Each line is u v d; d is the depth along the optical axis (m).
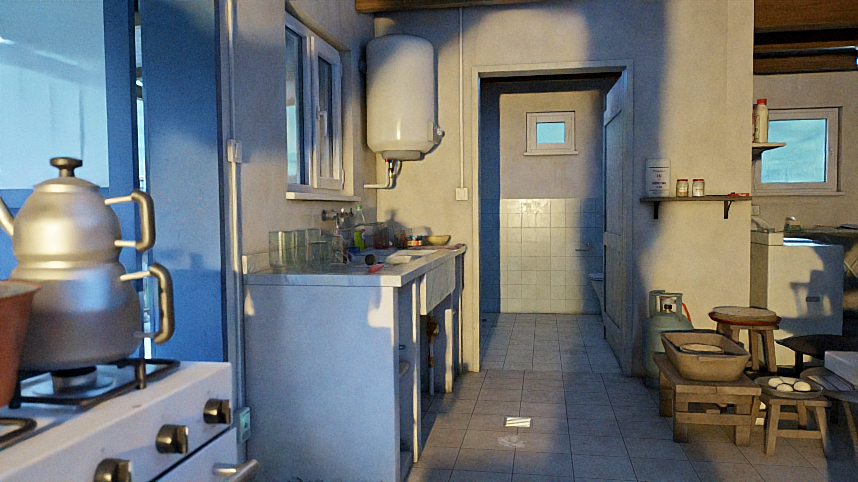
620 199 4.522
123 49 2.277
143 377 0.872
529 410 3.496
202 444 0.936
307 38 3.322
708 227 4.046
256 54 2.561
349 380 2.382
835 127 6.232
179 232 2.272
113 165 2.307
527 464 2.758
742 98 3.974
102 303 0.840
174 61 2.243
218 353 2.269
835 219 6.204
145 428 0.801
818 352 3.492
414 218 4.367
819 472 2.648
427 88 3.941
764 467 2.704
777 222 6.295
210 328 2.270
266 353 2.434
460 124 4.270
